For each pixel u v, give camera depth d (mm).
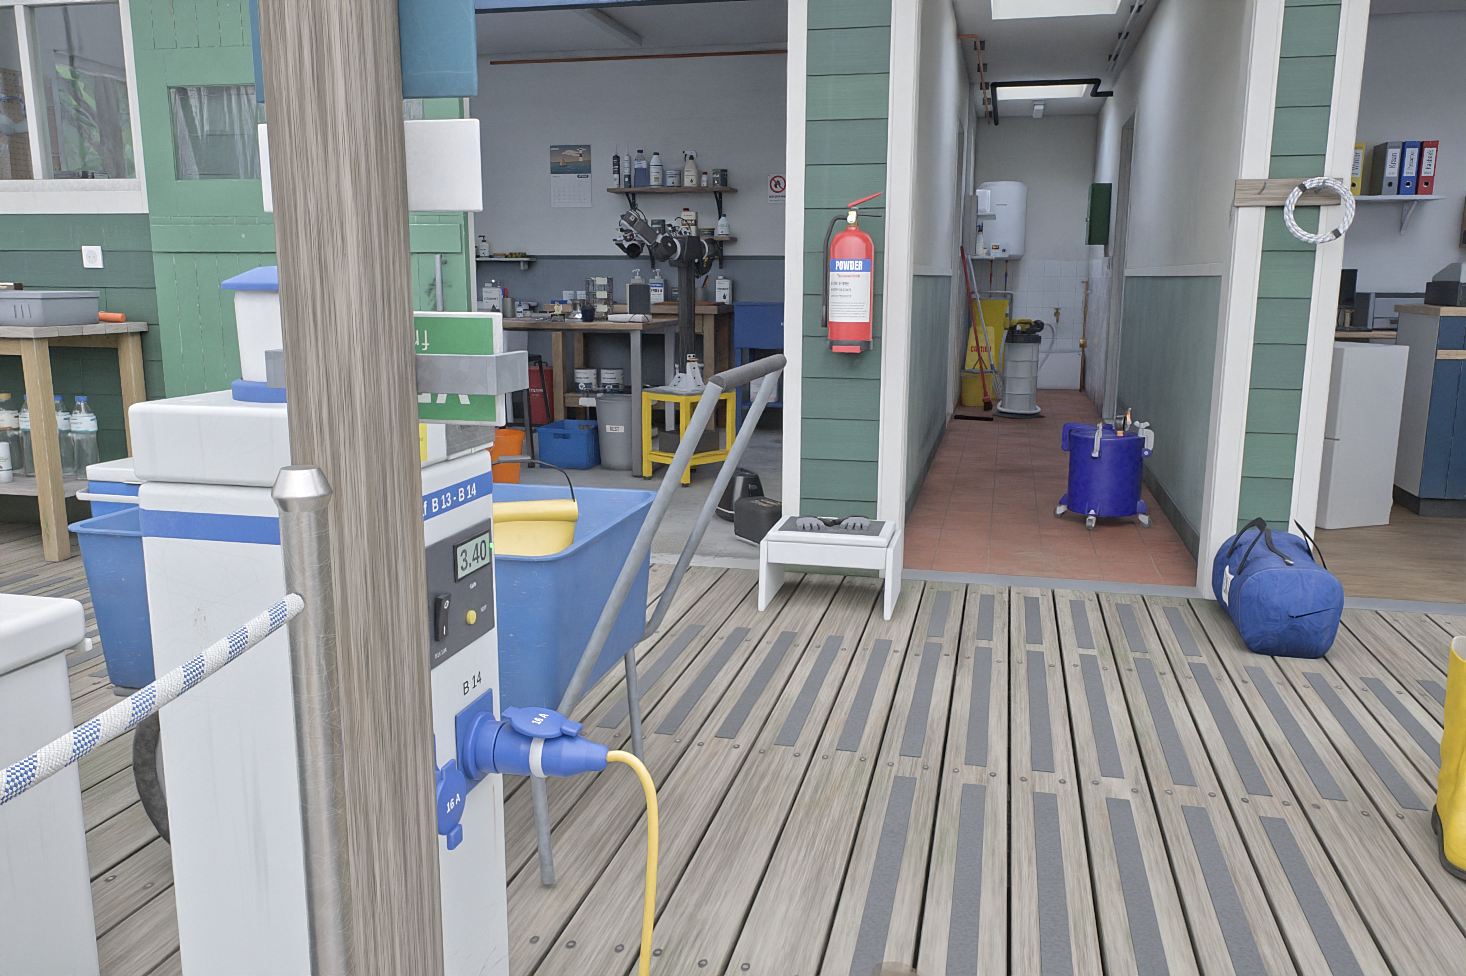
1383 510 4882
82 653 3168
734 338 7384
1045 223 10957
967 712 2766
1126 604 3677
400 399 839
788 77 3754
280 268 797
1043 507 5223
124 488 4026
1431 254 6816
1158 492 5312
